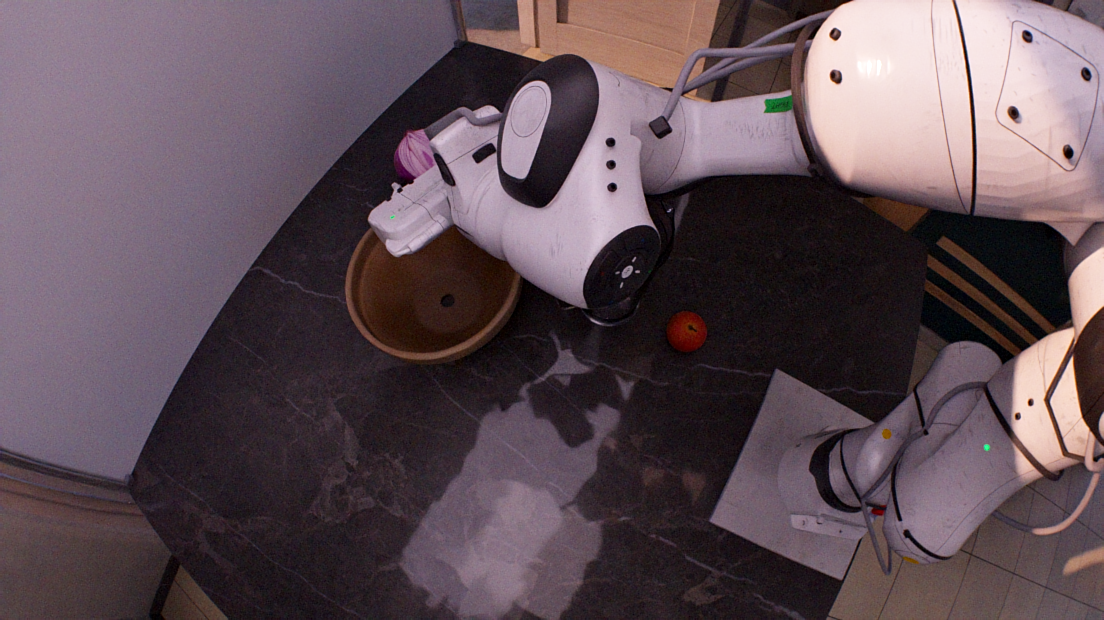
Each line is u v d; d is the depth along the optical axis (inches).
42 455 16.62
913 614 47.69
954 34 4.17
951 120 4.71
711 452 27.56
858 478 18.35
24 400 14.81
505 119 12.32
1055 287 37.56
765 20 100.80
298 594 23.87
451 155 13.99
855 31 5.56
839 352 29.79
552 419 28.65
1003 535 50.09
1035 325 44.54
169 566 49.56
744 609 23.47
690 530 25.72
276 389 29.45
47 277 15.43
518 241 13.08
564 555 25.38
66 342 18.05
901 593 49.56
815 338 30.26
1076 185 3.51
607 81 11.08
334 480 27.07
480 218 14.48
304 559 24.88
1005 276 43.73
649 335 30.64
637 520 26.11
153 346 26.15
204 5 18.01
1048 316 41.46
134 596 41.60
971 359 13.91
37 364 15.76
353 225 34.56
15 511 20.46
